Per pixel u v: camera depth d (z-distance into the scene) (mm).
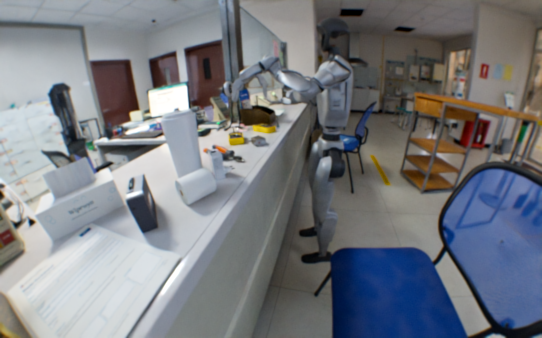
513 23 1675
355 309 445
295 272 1049
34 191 1675
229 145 792
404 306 419
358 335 376
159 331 178
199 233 328
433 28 3547
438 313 371
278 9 2911
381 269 552
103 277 215
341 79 633
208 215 377
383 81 5775
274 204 891
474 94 2501
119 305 181
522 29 1643
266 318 797
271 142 797
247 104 1148
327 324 746
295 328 743
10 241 205
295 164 1414
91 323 149
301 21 2932
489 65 2178
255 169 567
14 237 216
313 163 1044
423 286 460
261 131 954
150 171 593
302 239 1295
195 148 496
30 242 252
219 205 408
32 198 1656
